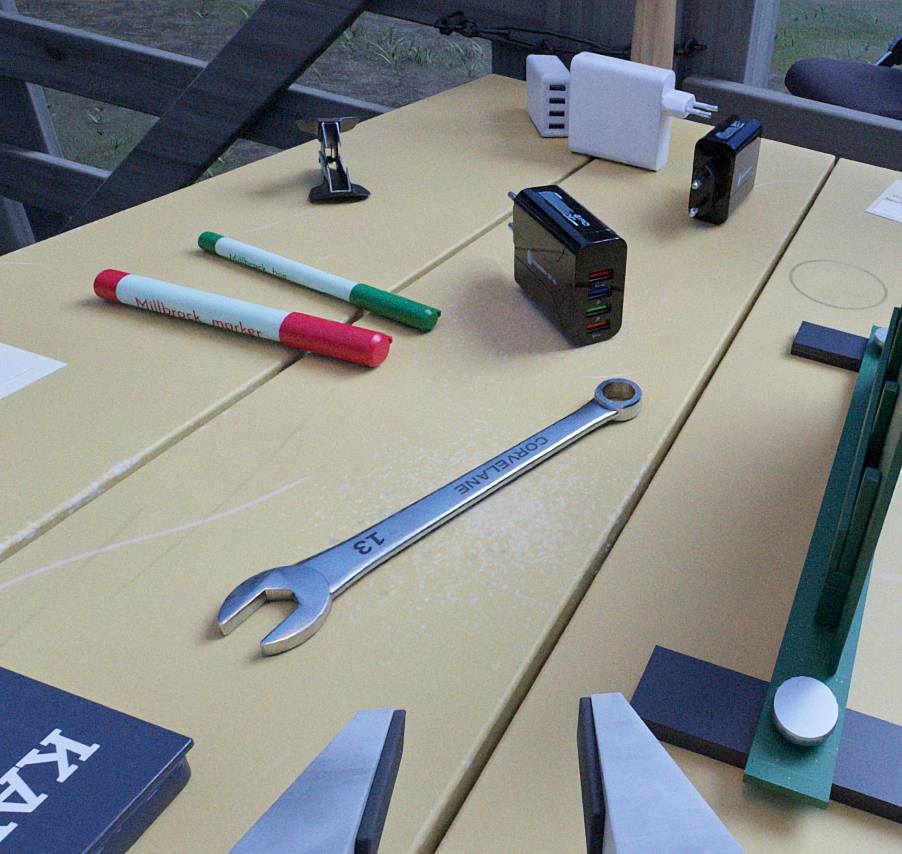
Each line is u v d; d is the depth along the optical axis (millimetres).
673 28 625
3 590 240
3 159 1189
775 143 715
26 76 1103
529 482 313
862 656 270
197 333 358
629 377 382
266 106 1013
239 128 1033
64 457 287
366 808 114
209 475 290
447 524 289
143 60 1043
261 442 308
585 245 367
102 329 350
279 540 272
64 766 189
